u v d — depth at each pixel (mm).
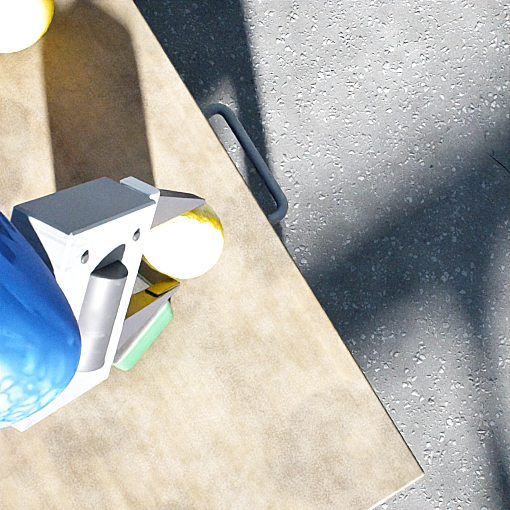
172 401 883
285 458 877
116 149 917
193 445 877
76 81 926
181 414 881
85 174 913
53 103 922
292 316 897
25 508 865
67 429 877
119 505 868
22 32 904
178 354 889
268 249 906
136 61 931
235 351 891
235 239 907
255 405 884
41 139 917
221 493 871
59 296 457
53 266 536
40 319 439
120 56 931
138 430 878
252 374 888
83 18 936
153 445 876
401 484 876
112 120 921
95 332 576
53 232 531
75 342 456
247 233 908
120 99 925
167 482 872
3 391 430
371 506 873
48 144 916
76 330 460
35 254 457
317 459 878
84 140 918
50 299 449
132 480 871
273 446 878
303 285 901
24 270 442
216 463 875
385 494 874
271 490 873
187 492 871
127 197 593
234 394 885
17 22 887
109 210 568
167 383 885
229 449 877
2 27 886
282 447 879
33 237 537
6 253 436
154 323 805
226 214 910
